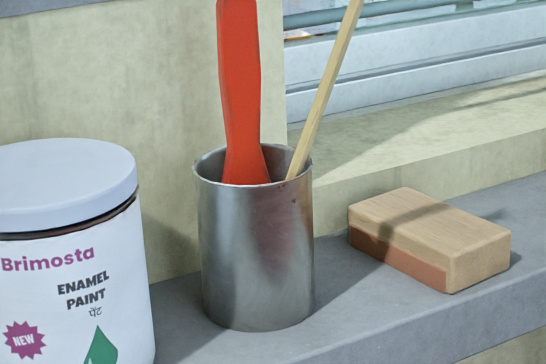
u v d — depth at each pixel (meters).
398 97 0.896
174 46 0.608
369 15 0.734
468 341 0.632
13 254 0.470
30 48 0.560
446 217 0.664
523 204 0.757
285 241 0.568
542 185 0.792
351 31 0.533
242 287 0.575
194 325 0.598
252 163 0.591
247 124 0.580
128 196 0.501
